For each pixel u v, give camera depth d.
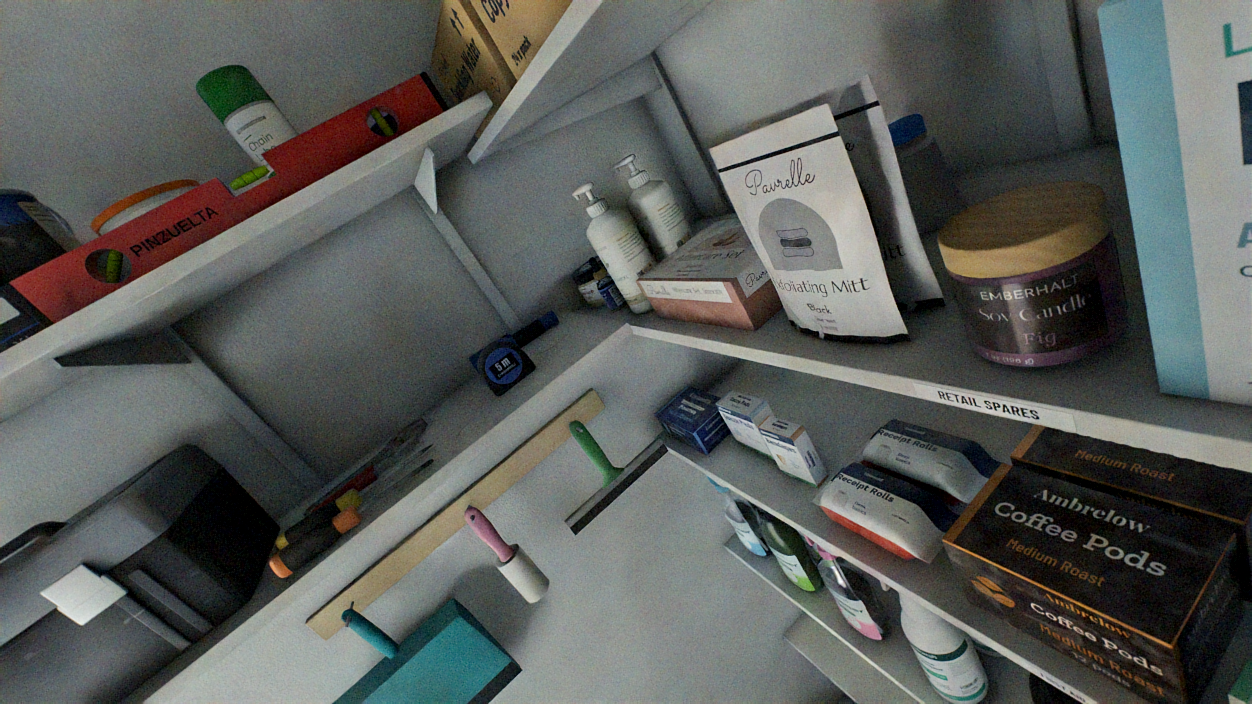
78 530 0.502
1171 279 0.217
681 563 1.170
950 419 0.725
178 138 0.695
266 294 0.760
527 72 0.505
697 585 1.199
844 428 0.820
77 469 0.690
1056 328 0.277
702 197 1.039
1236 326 0.210
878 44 0.585
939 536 0.567
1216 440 0.221
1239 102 0.172
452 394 0.865
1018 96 0.511
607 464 0.967
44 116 0.637
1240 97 0.171
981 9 0.491
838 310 0.404
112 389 0.696
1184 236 0.205
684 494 1.150
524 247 0.923
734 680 1.290
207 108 0.705
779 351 0.466
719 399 0.977
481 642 0.896
